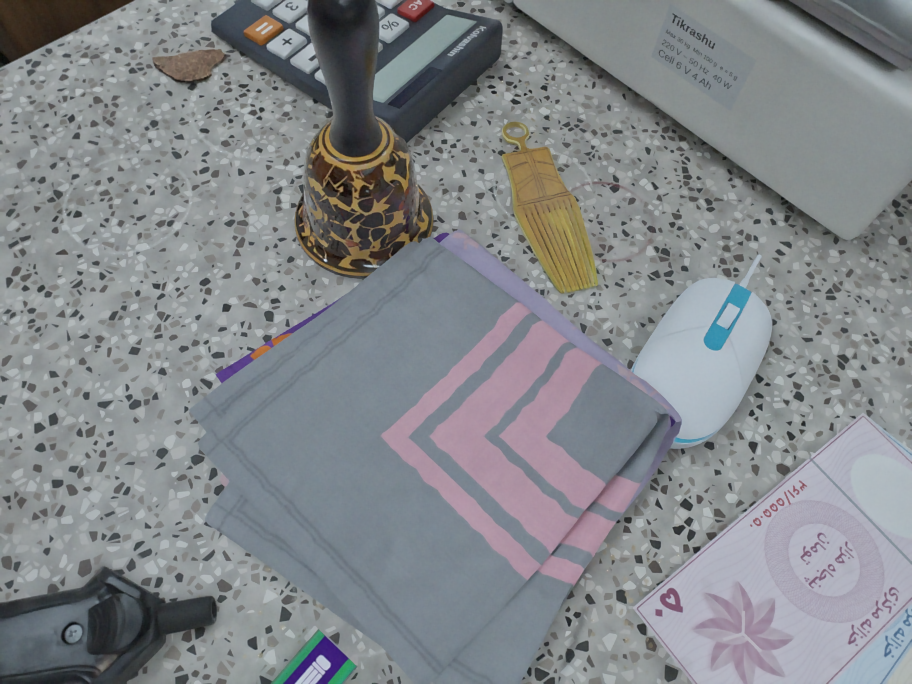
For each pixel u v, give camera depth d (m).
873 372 0.372
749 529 0.328
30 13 1.351
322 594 0.305
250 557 0.314
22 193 0.395
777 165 0.391
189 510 0.322
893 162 0.342
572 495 0.321
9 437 0.333
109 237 0.385
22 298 0.366
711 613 0.310
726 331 0.345
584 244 0.394
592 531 0.313
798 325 0.382
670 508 0.334
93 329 0.360
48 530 0.315
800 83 0.352
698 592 0.314
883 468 0.345
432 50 0.427
